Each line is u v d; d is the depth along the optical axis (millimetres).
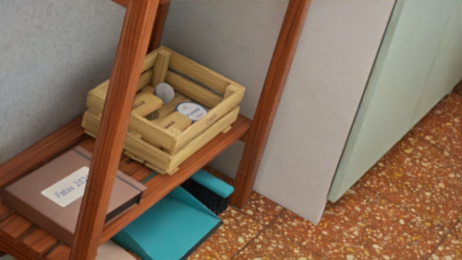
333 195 2793
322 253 2762
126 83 2006
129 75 1998
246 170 2770
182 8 2804
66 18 2508
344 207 2920
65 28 2524
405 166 3121
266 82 2664
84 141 2540
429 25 2805
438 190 3070
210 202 2778
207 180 2769
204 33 2800
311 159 2784
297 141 2785
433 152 3204
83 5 2544
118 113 2035
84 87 2717
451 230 2947
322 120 2735
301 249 2756
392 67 2692
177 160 2511
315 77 2704
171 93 2688
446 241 2907
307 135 2767
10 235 2258
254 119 2712
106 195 2132
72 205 2316
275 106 2692
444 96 3448
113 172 2113
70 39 2563
